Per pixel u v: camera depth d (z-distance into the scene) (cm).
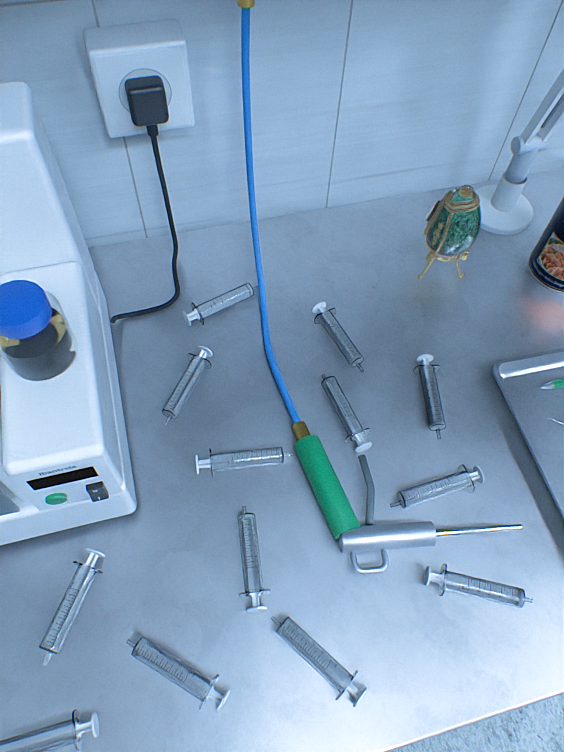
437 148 78.4
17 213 48.2
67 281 52.2
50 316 43.8
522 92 74.3
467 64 68.7
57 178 50.3
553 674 51.9
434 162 80.4
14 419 45.1
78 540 56.4
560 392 66.8
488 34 66.1
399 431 63.7
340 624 53.4
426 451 62.5
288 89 65.3
